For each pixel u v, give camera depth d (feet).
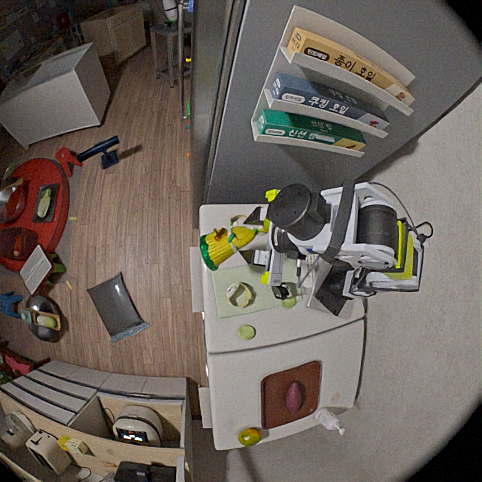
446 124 0.817
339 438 1.616
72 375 2.961
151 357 4.111
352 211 0.600
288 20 0.586
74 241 4.645
